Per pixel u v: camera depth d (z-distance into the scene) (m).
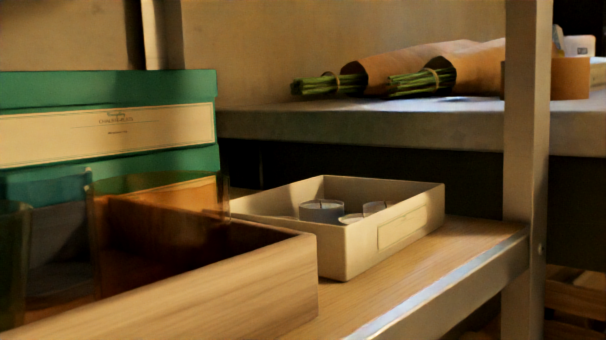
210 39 0.826
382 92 0.862
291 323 0.280
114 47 0.709
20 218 0.369
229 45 0.854
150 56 0.725
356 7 1.095
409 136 0.570
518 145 0.470
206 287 0.238
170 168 0.489
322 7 1.017
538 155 0.438
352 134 0.614
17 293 0.331
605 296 1.216
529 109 0.460
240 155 0.781
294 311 0.281
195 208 0.518
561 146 0.479
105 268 0.371
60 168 0.409
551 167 0.535
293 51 0.965
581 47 1.223
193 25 0.801
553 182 0.536
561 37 1.069
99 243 0.411
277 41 0.934
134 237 0.396
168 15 0.732
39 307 0.308
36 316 0.295
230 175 0.799
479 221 0.482
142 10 0.711
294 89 0.754
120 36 0.715
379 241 0.377
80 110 0.426
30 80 0.396
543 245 0.463
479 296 0.375
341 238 0.343
